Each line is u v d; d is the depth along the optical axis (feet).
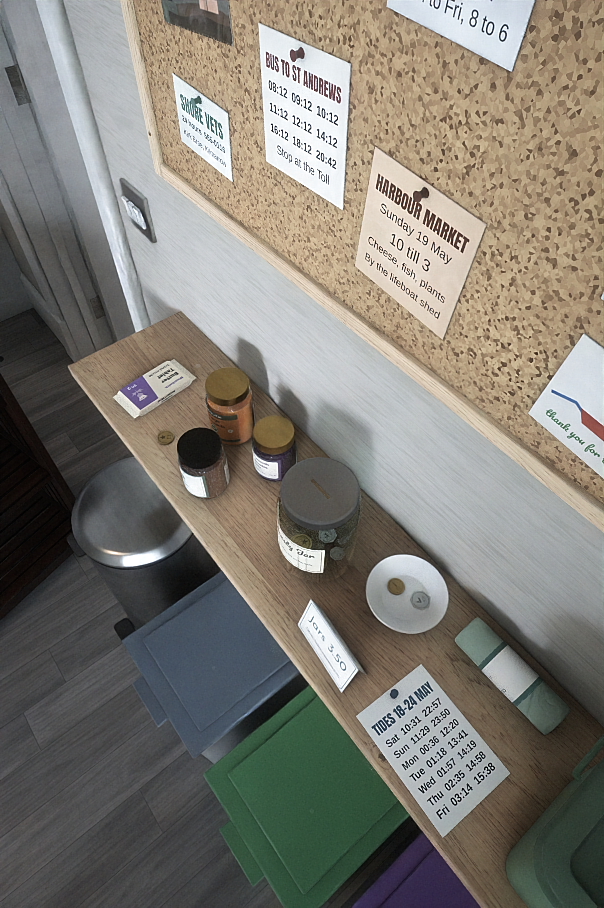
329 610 2.512
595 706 2.217
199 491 2.759
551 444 1.640
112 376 3.344
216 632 4.228
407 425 2.262
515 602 2.293
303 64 1.647
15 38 5.131
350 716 2.259
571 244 1.280
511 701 2.231
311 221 2.012
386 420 2.369
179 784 5.067
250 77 1.876
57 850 4.789
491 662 2.252
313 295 2.206
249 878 3.403
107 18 2.514
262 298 2.699
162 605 4.794
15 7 4.994
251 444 3.048
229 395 2.750
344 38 1.490
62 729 5.333
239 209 2.367
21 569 5.837
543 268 1.368
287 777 3.676
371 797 3.609
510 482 1.935
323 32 1.536
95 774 5.116
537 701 2.158
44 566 5.855
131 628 5.742
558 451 1.632
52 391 7.814
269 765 3.716
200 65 2.066
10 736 5.301
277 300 2.591
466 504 2.215
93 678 5.600
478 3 1.168
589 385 1.427
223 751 4.373
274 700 4.310
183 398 3.241
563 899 1.416
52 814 4.939
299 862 3.415
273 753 3.757
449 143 1.399
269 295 2.628
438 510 2.405
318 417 2.874
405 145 1.510
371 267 1.870
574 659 2.168
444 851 2.003
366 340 2.075
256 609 2.519
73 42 2.909
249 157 2.116
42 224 6.512
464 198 1.446
